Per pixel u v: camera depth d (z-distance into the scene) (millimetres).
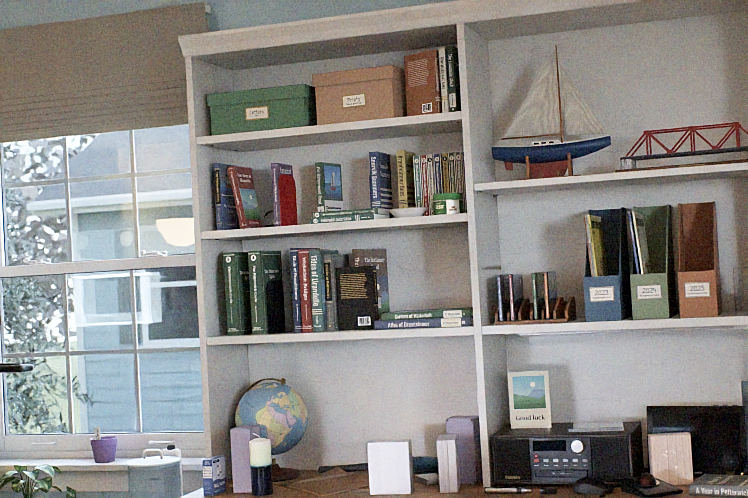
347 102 3355
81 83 3864
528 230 3428
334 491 3212
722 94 3264
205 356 3438
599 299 3106
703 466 3149
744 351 3240
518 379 3280
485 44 3436
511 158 3271
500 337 3389
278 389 3473
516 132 3307
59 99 3888
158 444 3927
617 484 3071
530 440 3138
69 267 4039
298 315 3399
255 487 3244
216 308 3514
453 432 3259
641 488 2951
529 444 3139
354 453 3588
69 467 3873
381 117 3321
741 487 2864
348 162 3602
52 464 3901
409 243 3540
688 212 3260
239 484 3289
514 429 3259
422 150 3530
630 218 3108
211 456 3429
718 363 3261
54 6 3959
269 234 3383
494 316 3336
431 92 3284
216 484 3290
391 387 3553
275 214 3424
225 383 3540
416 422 3528
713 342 3265
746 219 3241
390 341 3556
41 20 3975
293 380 3652
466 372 3482
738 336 3245
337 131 3327
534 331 3142
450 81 3274
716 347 3263
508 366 3443
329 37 3321
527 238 3429
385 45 3457
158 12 3780
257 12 3729
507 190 3264
